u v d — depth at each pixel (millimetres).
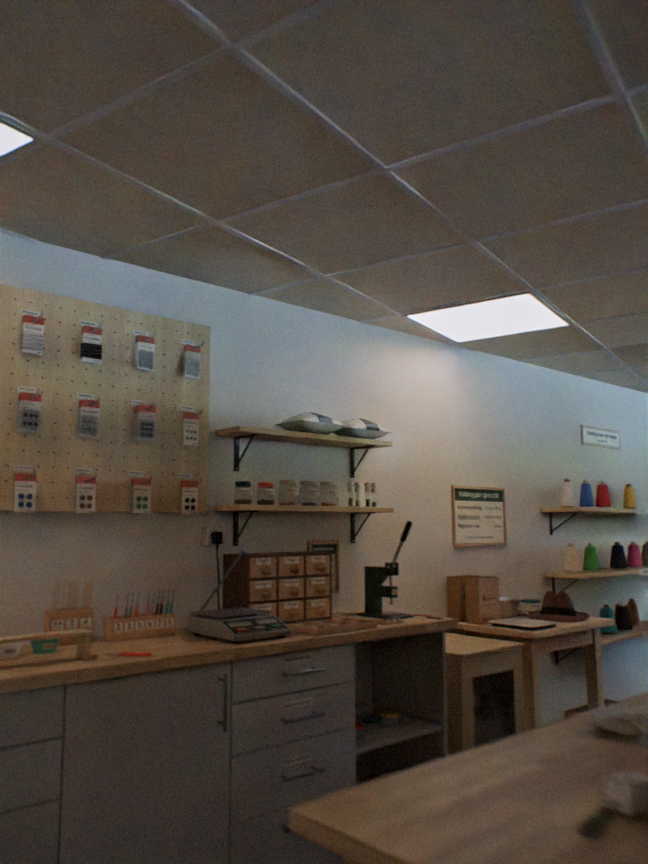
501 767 1130
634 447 5230
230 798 2242
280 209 2276
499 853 832
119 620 2423
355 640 2601
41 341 2413
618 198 2211
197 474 2804
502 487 4140
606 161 1987
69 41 1487
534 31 1464
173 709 2145
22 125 1785
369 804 981
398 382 3654
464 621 3652
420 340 3798
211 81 1623
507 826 907
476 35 1475
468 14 1415
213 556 2851
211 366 2933
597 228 2433
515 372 4339
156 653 2179
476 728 3075
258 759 2320
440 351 3896
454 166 2010
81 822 1939
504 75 1606
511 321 3496
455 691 3000
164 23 1436
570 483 4326
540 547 4329
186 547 2777
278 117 1766
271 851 2318
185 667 2184
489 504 4033
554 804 978
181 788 2137
